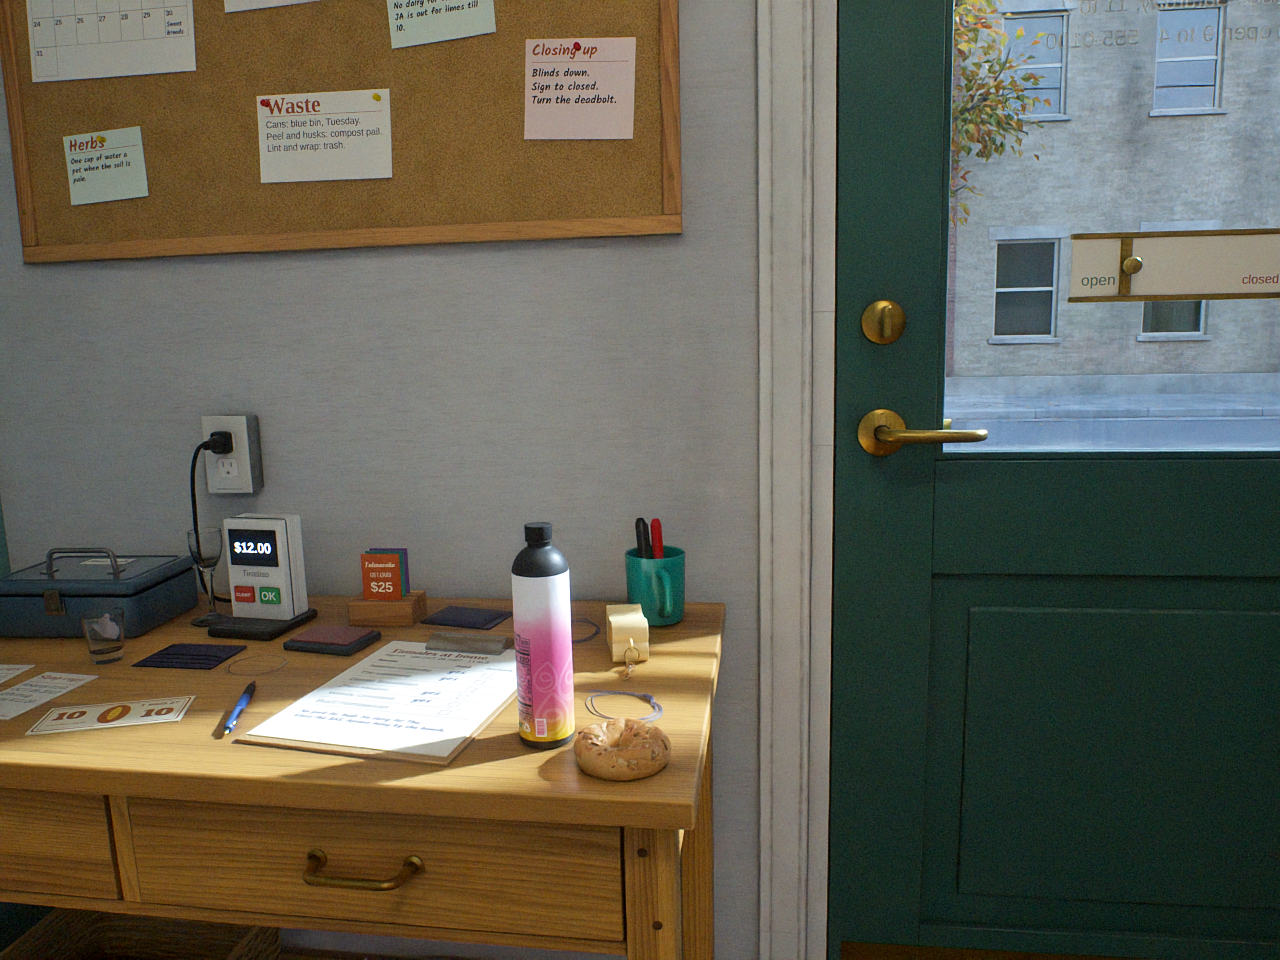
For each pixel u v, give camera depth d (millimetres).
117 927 1437
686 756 820
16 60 1310
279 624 1190
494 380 1303
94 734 892
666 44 1175
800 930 1361
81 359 1392
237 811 836
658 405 1275
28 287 1385
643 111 1201
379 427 1340
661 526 1243
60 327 1388
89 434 1411
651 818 749
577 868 795
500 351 1295
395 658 1077
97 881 874
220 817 840
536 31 1203
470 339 1298
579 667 1049
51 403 1412
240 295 1337
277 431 1364
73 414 1409
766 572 1276
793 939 1366
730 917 1390
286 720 905
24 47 1309
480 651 1084
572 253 1257
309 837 830
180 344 1364
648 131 1204
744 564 1295
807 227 1192
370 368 1327
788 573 1274
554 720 836
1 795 873
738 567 1297
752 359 1246
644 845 781
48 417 1416
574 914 803
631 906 793
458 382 1311
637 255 1245
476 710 920
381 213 1274
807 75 1161
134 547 1432
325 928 849
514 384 1300
